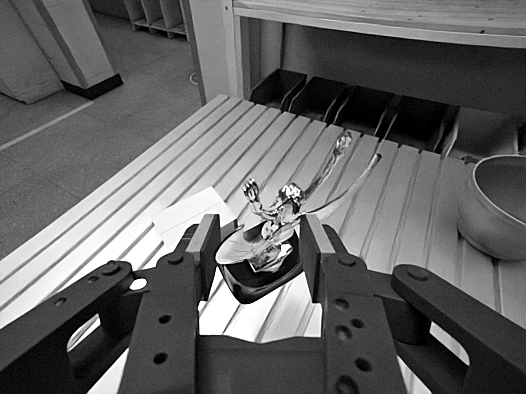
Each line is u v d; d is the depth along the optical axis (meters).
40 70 2.226
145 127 1.973
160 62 2.768
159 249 0.454
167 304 0.058
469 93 0.951
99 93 2.302
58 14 1.874
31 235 1.356
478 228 0.381
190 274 0.077
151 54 2.920
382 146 0.601
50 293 0.400
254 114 0.706
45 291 0.400
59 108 2.193
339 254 0.086
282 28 1.109
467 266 0.405
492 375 0.055
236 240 0.095
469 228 0.400
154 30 3.349
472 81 0.926
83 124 2.026
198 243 0.096
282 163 0.573
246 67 1.232
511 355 0.053
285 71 1.114
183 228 0.419
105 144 1.849
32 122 2.060
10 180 1.632
